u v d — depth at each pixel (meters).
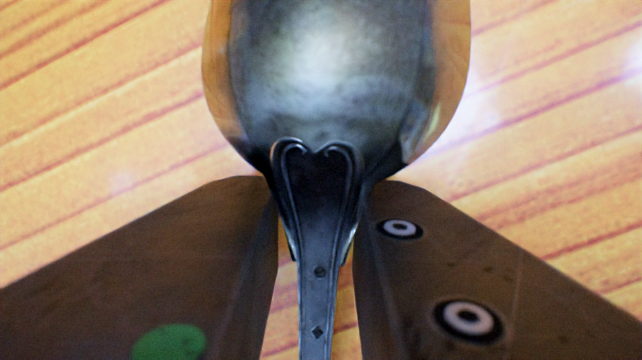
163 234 0.068
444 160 0.105
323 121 0.072
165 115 0.111
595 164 0.102
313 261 0.093
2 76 0.115
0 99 0.116
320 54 0.068
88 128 0.114
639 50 0.098
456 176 0.106
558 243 0.105
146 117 0.112
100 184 0.116
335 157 0.076
